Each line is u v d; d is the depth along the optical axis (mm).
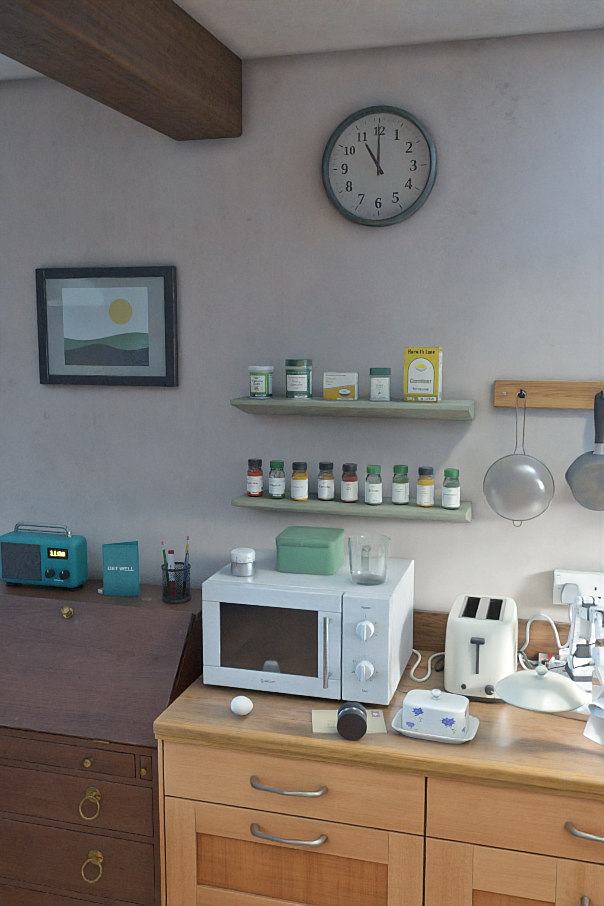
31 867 2323
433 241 2291
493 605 2263
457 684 2093
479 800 1819
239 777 1966
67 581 2541
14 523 2756
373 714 2016
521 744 1877
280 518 2509
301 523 2494
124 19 1732
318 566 2185
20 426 2704
